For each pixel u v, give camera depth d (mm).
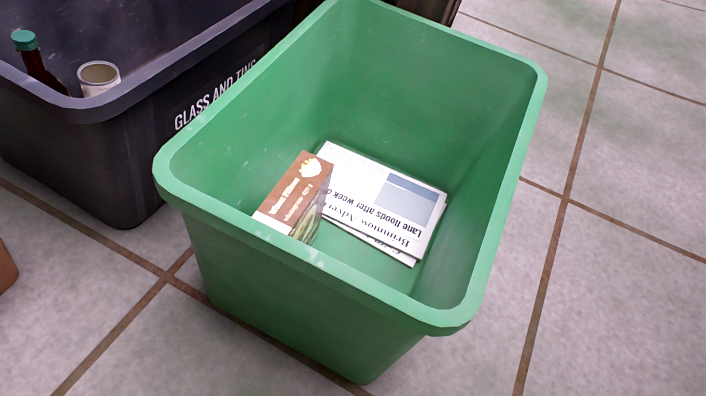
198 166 620
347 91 994
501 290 909
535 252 981
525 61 812
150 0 1082
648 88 1453
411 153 1022
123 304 774
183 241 864
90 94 943
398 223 946
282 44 732
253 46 877
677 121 1363
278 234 509
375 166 1037
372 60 926
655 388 837
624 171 1191
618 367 850
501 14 1610
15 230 827
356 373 713
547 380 812
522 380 805
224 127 643
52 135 695
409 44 875
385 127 1009
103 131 646
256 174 808
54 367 701
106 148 674
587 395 807
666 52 1604
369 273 880
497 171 685
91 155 680
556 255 987
